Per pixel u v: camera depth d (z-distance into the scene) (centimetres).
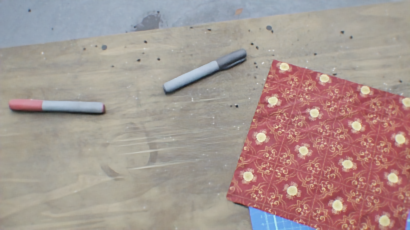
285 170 63.7
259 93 69.1
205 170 64.2
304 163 64.1
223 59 69.7
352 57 71.4
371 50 71.9
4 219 61.8
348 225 60.4
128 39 73.4
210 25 74.3
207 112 67.9
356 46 72.2
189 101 68.7
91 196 63.0
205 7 176.9
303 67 70.8
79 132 66.9
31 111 68.4
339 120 66.8
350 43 72.5
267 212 61.2
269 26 74.0
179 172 64.2
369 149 64.9
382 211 61.1
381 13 74.7
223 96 69.0
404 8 75.1
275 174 63.4
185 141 66.1
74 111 67.4
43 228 61.3
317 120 66.9
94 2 178.7
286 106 67.8
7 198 63.0
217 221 61.3
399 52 71.6
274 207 61.5
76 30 173.4
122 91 69.6
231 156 65.0
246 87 69.5
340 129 66.3
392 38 72.7
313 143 65.4
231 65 70.4
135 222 61.4
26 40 171.9
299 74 70.1
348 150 64.9
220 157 65.0
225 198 62.5
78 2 178.8
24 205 62.6
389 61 71.0
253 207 61.5
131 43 73.1
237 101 68.6
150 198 62.7
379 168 63.5
